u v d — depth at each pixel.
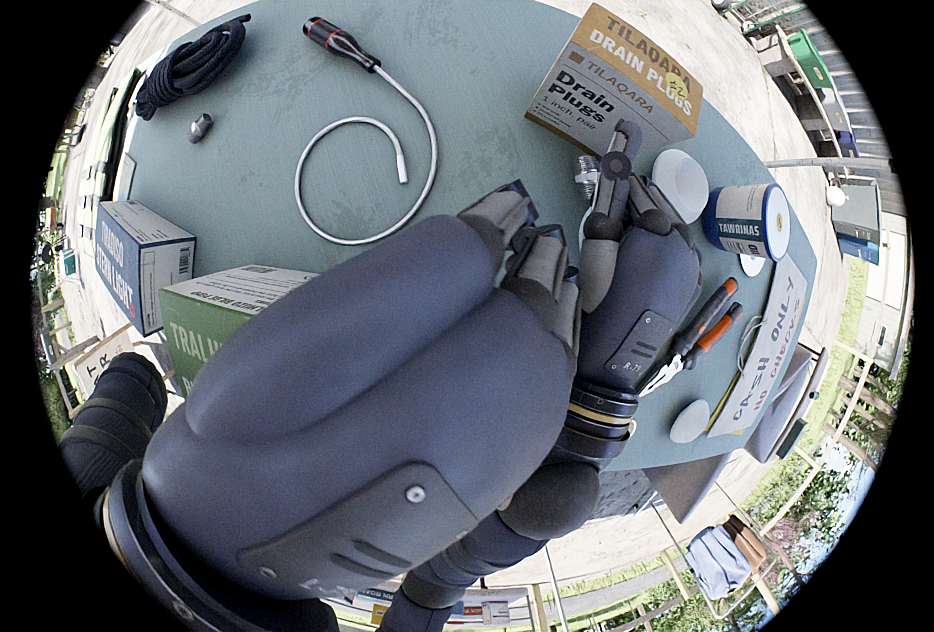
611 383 0.129
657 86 0.090
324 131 0.180
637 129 0.099
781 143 0.853
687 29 0.683
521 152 0.199
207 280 0.133
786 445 0.563
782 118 0.785
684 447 0.310
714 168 0.203
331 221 0.205
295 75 0.164
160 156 0.155
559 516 0.109
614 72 0.092
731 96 0.801
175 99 0.120
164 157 0.157
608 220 0.118
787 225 0.127
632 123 0.100
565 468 0.128
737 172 0.203
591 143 0.179
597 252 0.121
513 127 0.193
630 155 0.106
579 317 0.086
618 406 0.116
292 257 0.210
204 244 0.197
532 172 0.204
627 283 0.111
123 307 0.117
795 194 0.959
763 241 0.136
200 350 0.103
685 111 0.093
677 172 0.194
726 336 0.259
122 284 0.111
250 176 0.187
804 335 1.352
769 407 0.585
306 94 0.172
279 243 0.206
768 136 0.851
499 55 0.174
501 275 0.224
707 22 0.624
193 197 0.182
